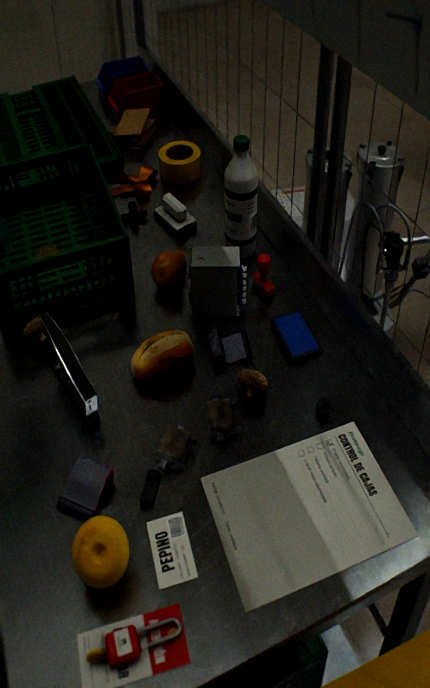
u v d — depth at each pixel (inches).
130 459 39.11
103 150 65.69
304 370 44.12
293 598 32.54
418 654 28.12
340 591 32.72
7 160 65.21
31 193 58.73
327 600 32.40
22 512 36.55
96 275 48.30
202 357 45.28
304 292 50.14
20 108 75.21
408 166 134.93
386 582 33.01
